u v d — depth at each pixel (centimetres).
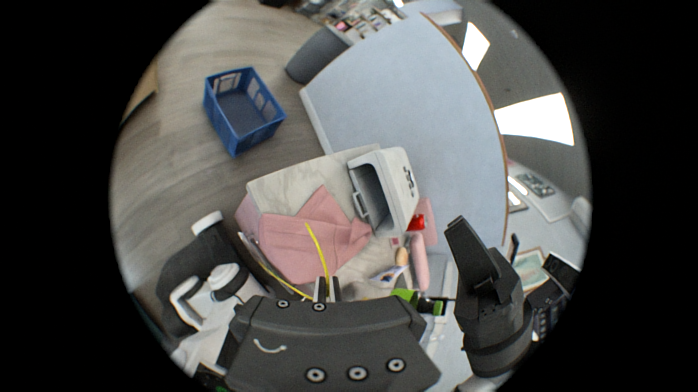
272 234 18.6
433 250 115.3
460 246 7.7
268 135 87.5
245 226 42.2
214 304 15.9
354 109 102.1
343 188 33.2
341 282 27.0
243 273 25.9
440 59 49.1
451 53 41.5
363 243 32.4
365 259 34.5
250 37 60.4
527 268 33.9
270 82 92.9
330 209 27.5
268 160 90.6
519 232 63.4
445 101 64.4
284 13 92.5
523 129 93.5
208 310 20.7
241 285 22.4
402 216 31.7
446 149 78.9
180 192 39.2
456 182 83.4
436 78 59.1
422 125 81.3
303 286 27.9
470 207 82.6
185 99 31.9
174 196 35.5
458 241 7.9
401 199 31.4
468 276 6.8
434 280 89.4
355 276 30.5
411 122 84.5
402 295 18.9
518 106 78.8
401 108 83.4
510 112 113.1
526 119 73.0
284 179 22.2
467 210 84.8
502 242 69.4
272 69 93.5
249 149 79.4
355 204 34.0
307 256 21.0
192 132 44.0
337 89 100.2
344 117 110.1
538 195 62.8
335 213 28.2
